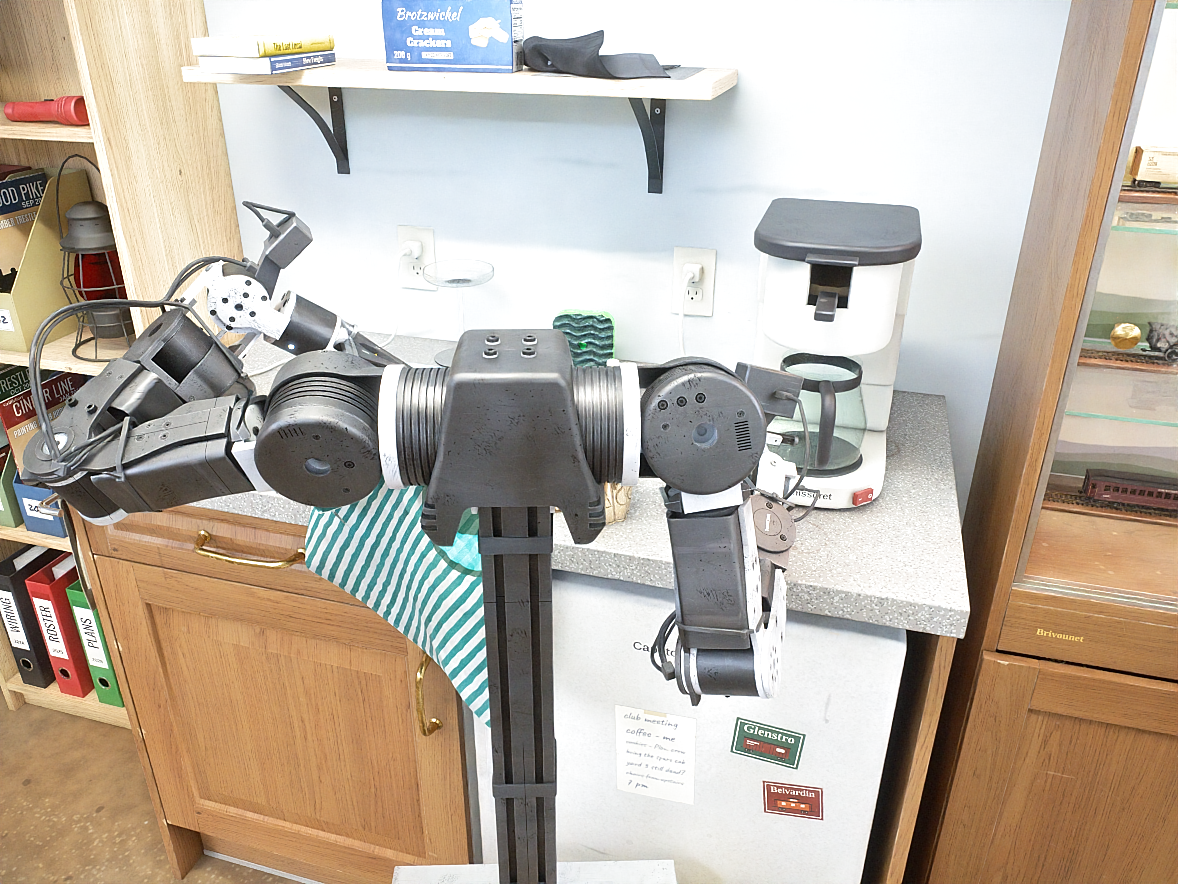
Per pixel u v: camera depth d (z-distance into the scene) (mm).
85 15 1348
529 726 885
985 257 1397
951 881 1423
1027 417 1158
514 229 1594
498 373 703
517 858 964
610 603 1129
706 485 746
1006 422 1299
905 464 1282
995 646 1252
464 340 768
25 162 1802
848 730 1109
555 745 965
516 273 1627
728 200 1470
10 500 1878
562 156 1516
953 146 1345
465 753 1385
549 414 714
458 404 708
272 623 1361
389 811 1470
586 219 1550
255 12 1561
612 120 1468
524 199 1566
